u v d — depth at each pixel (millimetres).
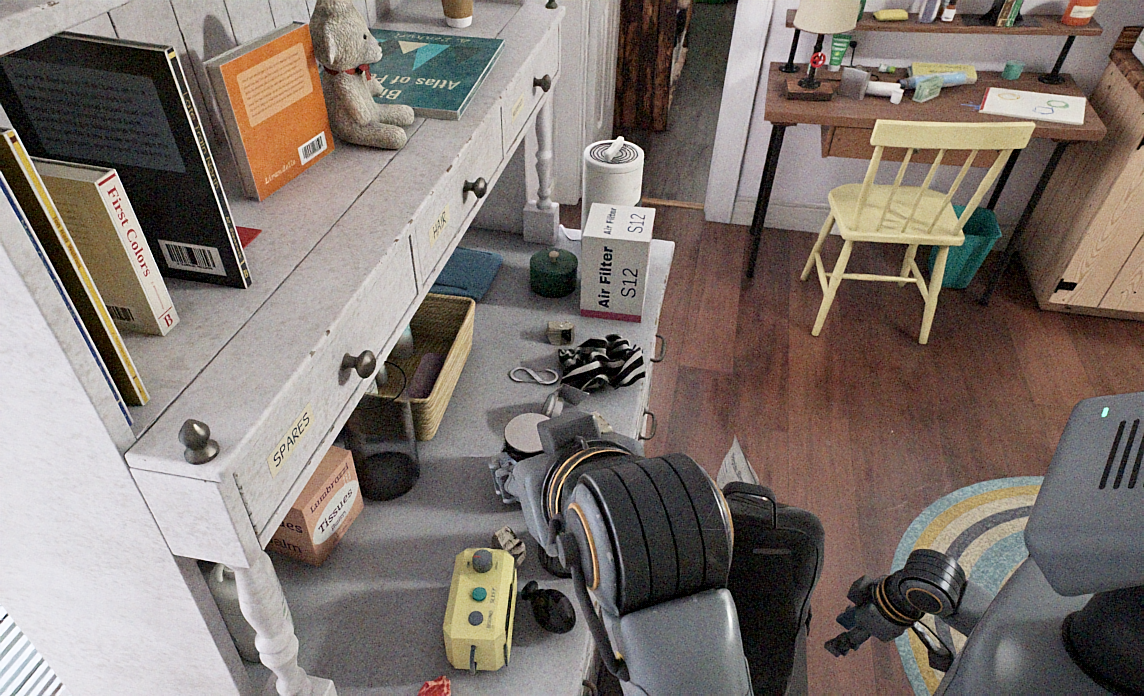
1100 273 2861
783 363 2819
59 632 846
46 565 755
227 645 808
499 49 1272
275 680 902
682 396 2683
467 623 936
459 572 991
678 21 4127
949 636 2020
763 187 3337
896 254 3364
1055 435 2557
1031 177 3177
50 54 658
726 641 355
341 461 1093
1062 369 2799
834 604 2081
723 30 5570
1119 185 2664
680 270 3282
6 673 1028
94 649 856
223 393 662
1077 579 568
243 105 852
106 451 612
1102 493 575
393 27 1378
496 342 1494
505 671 993
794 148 3305
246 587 731
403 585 1086
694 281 3219
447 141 1039
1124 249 2791
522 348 1480
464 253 1685
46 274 521
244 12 1038
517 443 1122
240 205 904
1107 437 624
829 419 2601
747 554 1256
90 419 589
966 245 3024
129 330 725
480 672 992
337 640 1027
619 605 362
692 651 350
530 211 1719
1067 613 722
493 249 1750
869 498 2350
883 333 2952
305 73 932
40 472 651
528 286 1639
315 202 911
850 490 2372
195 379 676
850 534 2250
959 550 2214
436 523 1166
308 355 700
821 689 1911
